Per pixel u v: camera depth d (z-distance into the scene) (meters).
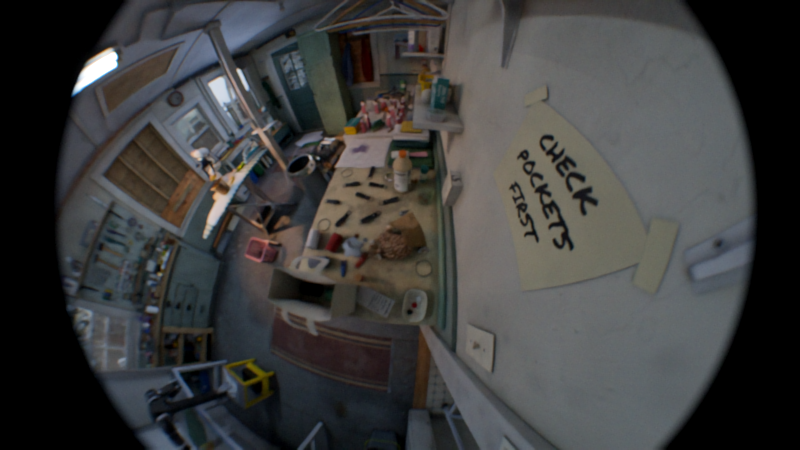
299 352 0.888
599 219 0.056
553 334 0.073
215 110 0.933
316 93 1.874
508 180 0.192
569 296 0.072
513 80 0.141
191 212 0.874
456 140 0.471
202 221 1.086
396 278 0.554
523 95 0.131
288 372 0.732
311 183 1.443
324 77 1.647
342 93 2.004
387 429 0.495
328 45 1.196
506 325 0.147
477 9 0.142
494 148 0.231
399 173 0.643
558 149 0.096
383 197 0.757
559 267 0.091
